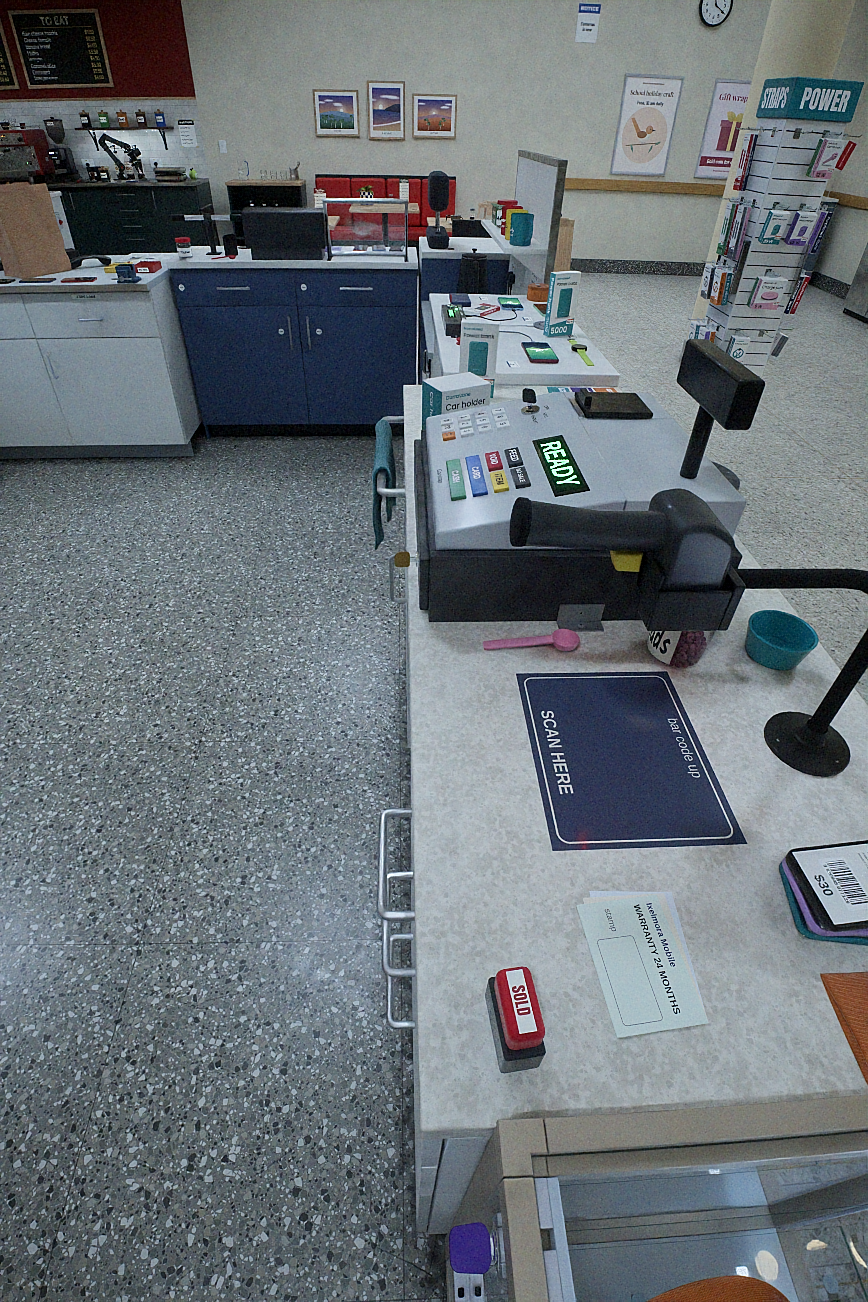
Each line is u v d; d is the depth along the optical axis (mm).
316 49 6092
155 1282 966
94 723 1879
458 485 815
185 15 5866
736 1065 442
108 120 6294
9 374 2929
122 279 2632
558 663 768
